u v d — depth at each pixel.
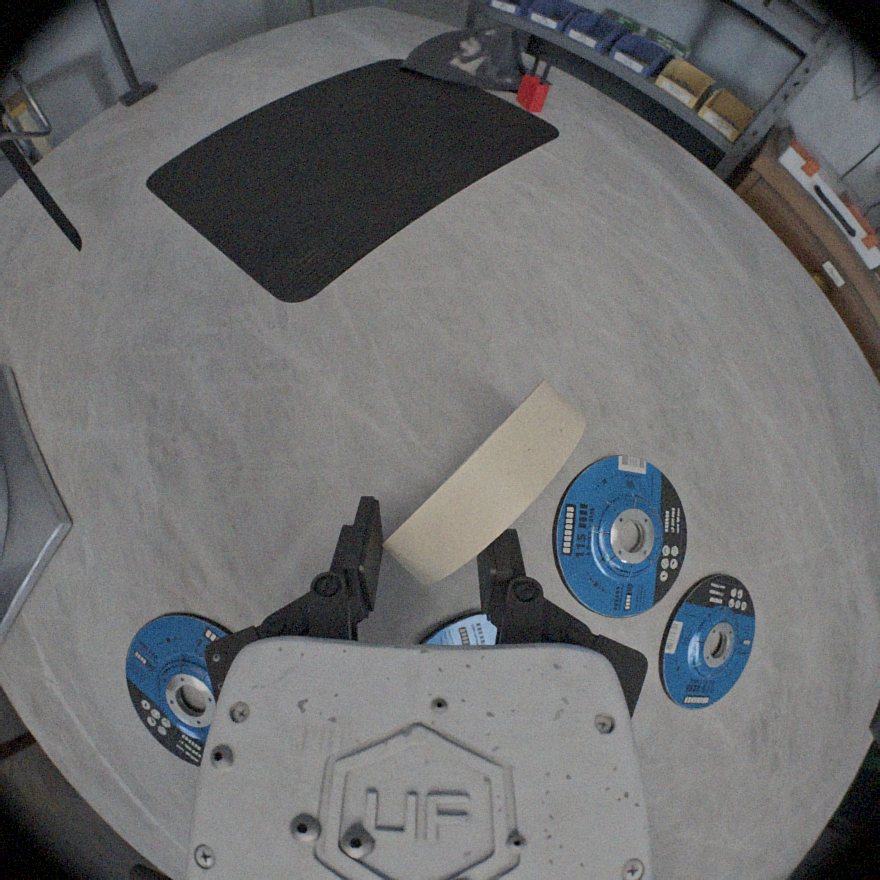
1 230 0.219
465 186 0.290
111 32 0.173
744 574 0.240
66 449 0.190
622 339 0.273
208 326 0.229
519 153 0.317
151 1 0.490
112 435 0.200
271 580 0.197
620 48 0.515
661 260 0.308
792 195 0.410
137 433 0.204
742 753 0.198
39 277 0.216
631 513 0.226
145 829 0.123
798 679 0.222
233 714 0.061
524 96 0.341
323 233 0.257
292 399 0.225
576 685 0.070
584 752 0.056
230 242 0.245
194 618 0.178
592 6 0.596
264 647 0.075
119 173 0.257
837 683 0.225
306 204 0.263
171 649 0.170
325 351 0.236
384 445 0.227
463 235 0.276
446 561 0.127
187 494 0.201
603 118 0.382
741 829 0.172
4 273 0.209
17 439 0.170
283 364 0.230
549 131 0.340
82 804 0.545
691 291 0.305
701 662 0.207
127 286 0.227
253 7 0.833
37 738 0.122
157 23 0.602
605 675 0.072
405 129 0.306
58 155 0.259
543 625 0.105
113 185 0.252
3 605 0.138
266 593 0.195
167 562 0.188
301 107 0.303
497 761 0.056
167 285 0.232
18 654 0.140
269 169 0.271
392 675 0.072
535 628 0.098
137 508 0.193
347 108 0.309
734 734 0.203
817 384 0.316
